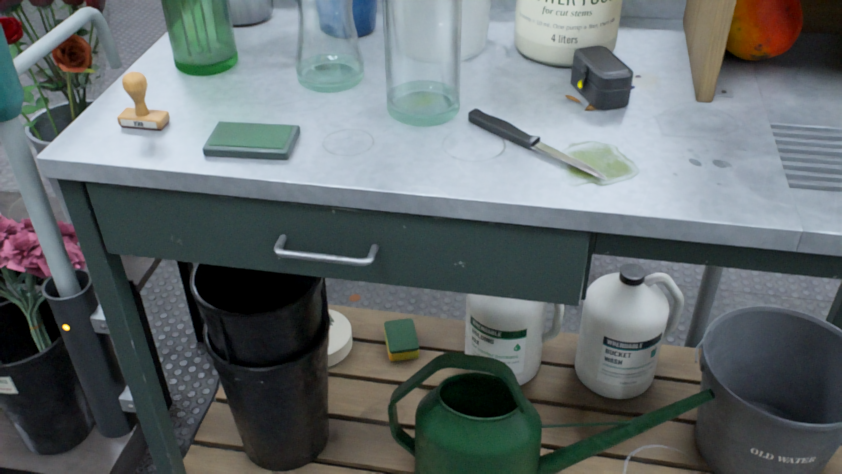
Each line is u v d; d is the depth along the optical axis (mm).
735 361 1555
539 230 953
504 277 1006
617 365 1566
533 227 953
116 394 1319
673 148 1020
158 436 1364
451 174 981
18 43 1306
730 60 1213
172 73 1206
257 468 1510
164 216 1050
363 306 2062
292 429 1424
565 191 949
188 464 1519
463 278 1020
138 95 1047
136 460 1676
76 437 1570
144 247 1091
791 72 1179
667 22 1327
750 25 1138
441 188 957
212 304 1384
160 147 1040
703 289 1695
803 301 2055
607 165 990
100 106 1128
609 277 1576
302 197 984
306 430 1448
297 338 1302
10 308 1521
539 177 973
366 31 1297
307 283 1420
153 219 1057
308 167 998
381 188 959
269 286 1455
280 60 1237
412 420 1593
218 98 1142
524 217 941
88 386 1291
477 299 1561
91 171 1021
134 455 1666
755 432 1343
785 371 1546
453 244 990
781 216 904
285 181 974
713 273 1660
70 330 1214
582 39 1169
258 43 1286
